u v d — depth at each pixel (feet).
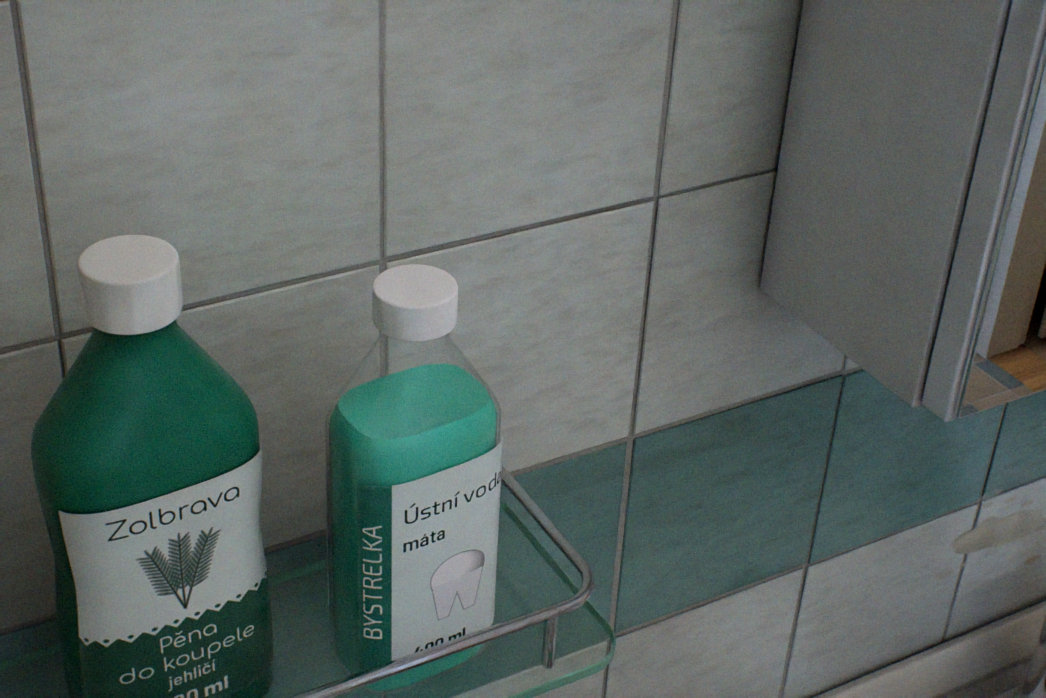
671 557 3.058
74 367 1.913
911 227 2.385
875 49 2.363
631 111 2.437
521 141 2.362
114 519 1.927
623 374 2.728
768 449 3.034
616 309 2.639
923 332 2.417
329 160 2.214
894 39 2.321
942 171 2.296
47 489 1.922
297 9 2.071
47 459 1.905
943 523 3.476
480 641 2.230
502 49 2.262
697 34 2.425
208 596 2.076
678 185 2.568
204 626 2.095
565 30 2.300
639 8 2.345
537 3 2.252
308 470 2.486
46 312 2.113
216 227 2.177
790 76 2.569
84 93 1.983
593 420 2.751
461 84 2.258
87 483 1.891
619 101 2.416
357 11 2.116
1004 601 3.788
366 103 2.196
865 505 3.292
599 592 3.000
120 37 1.969
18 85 1.934
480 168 2.350
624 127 2.447
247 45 2.061
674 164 2.540
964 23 2.188
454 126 2.289
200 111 2.076
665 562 3.057
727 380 2.874
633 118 2.446
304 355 2.366
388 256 2.350
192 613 2.073
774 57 2.530
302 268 2.284
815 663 3.508
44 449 1.913
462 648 2.218
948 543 3.529
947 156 2.280
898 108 2.348
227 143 2.120
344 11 2.107
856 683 3.605
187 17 2.000
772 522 3.162
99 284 1.813
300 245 2.262
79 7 1.924
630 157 2.483
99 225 2.087
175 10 1.987
